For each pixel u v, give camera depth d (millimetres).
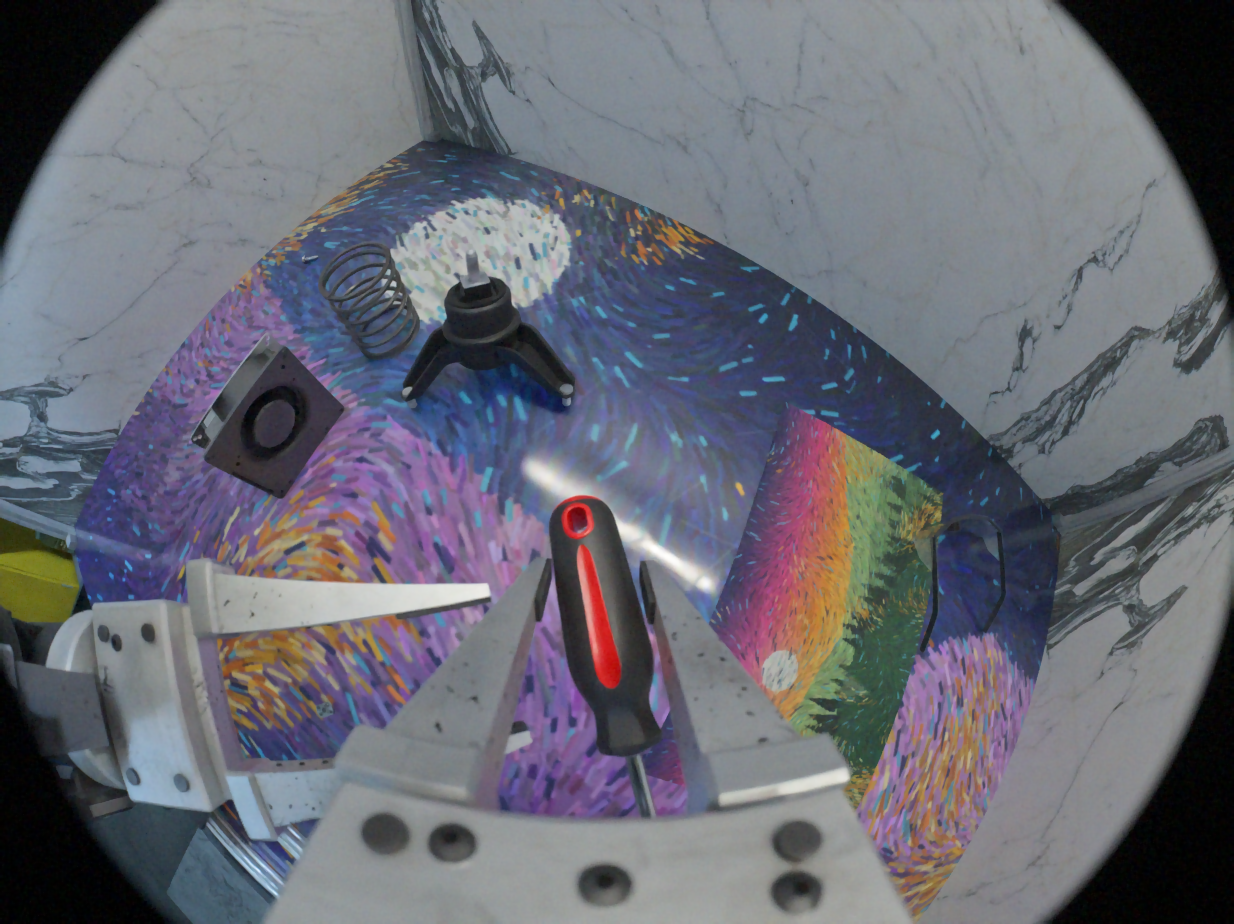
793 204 390
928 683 314
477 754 53
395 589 112
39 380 155
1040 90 104
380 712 277
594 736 290
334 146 437
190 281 353
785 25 212
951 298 341
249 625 87
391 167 540
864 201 330
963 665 321
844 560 358
